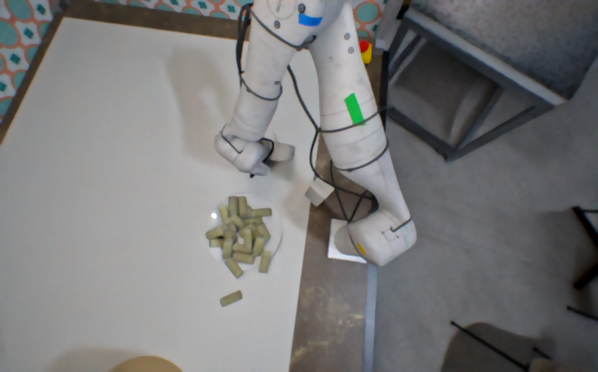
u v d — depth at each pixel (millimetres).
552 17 1099
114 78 925
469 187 1712
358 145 367
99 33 976
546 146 1803
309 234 793
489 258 1592
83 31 977
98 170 832
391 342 1458
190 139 867
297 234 790
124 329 712
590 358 1455
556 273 1576
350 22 337
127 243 773
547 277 1568
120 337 707
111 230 783
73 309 723
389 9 836
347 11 330
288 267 764
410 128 1726
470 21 1085
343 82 357
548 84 1008
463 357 1445
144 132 871
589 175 1751
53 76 922
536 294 1541
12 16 864
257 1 298
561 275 1573
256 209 766
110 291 737
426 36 1169
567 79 1016
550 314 1513
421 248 1600
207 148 860
